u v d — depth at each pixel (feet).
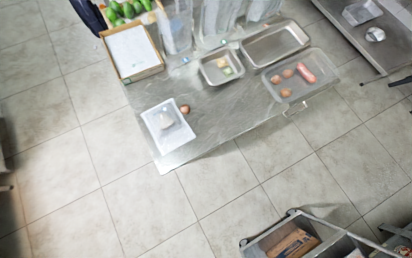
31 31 5.723
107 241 3.983
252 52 2.256
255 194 4.357
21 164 4.452
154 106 2.001
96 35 5.539
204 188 4.374
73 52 5.511
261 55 2.245
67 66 5.353
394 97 5.274
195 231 4.082
